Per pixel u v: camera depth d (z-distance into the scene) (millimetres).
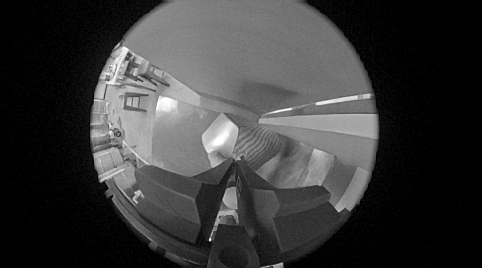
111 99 1021
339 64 62
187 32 114
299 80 183
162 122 203
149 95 1020
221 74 323
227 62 228
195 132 204
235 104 918
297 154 206
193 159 212
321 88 156
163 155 214
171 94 1019
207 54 202
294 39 82
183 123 202
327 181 128
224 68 269
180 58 235
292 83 213
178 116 201
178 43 151
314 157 190
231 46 155
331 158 132
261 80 276
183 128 204
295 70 156
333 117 156
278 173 213
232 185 218
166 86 1006
